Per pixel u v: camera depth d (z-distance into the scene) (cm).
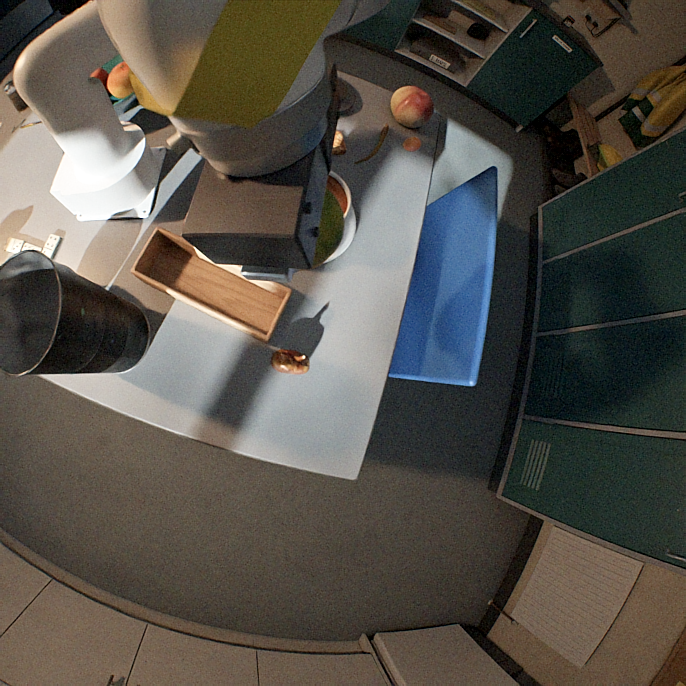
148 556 92.8
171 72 6.5
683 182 47.1
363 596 109.9
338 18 7.3
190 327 37.5
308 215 13.9
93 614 63.5
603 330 87.7
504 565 127.5
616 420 72.7
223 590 97.8
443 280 50.2
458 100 148.1
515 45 94.2
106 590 84.9
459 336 42.8
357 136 45.3
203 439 36.6
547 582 96.8
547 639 73.9
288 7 5.6
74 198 28.9
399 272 44.4
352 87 46.5
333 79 14.5
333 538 109.9
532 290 137.5
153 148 37.2
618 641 41.9
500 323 135.6
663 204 59.1
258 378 38.8
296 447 39.1
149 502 96.0
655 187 61.9
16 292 18.6
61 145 21.3
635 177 72.0
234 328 38.7
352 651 98.2
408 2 93.1
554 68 94.7
